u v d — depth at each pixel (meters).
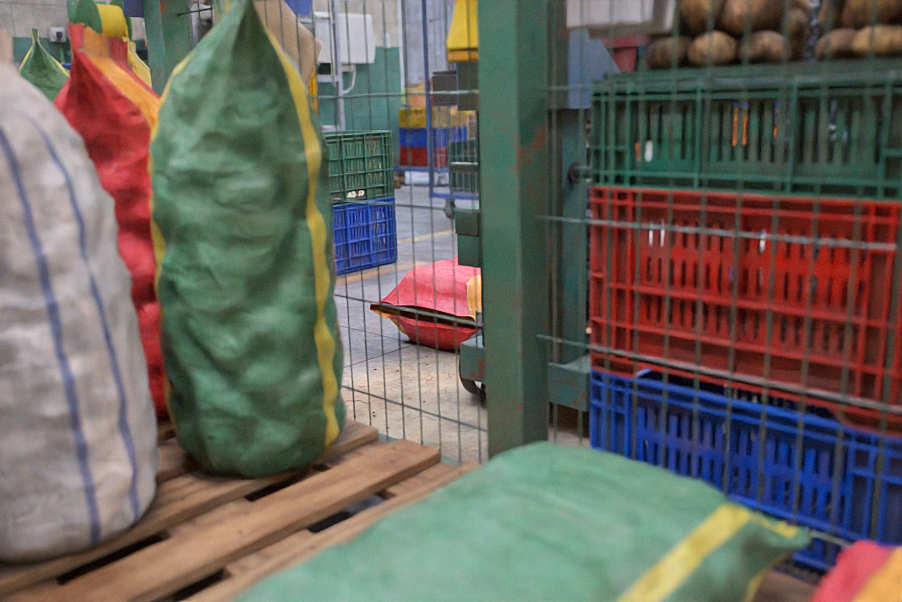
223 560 1.178
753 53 1.225
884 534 1.121
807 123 1.085
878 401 1.084
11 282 1.051
